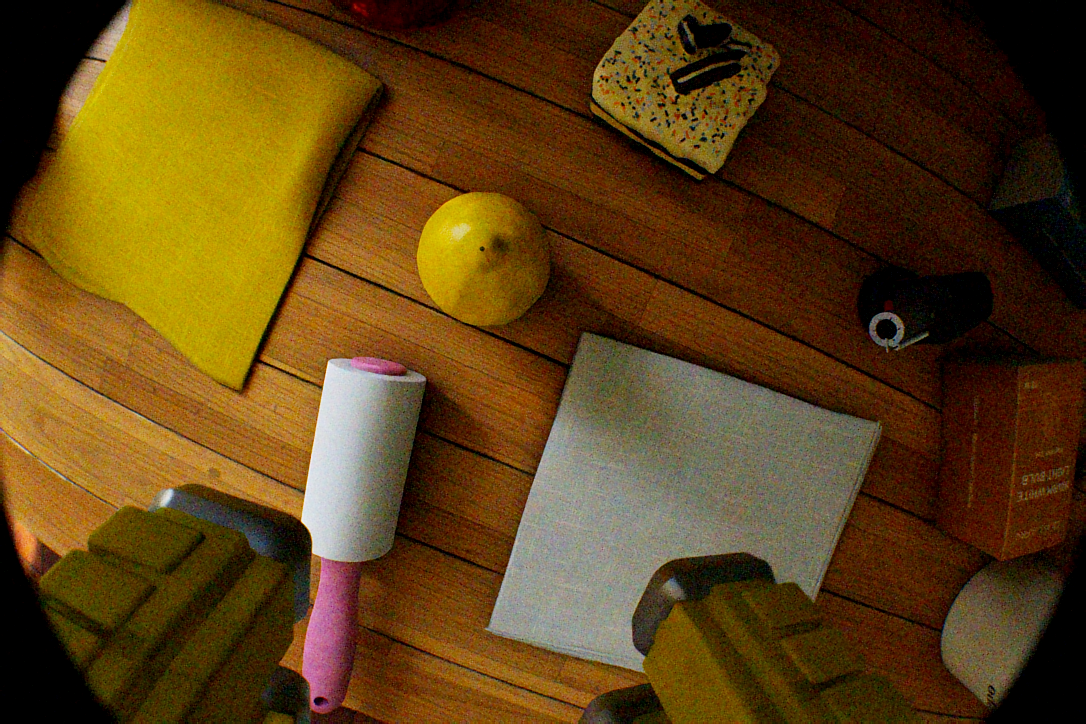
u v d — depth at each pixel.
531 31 0.268
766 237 0.282
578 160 0.276
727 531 0.291
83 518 0.294
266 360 0.285
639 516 0.289
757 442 0.286
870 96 0.274
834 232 0.283
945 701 0.318
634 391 0.281
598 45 0.270
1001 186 0.275
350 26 0.268
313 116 0.258
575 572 0.292
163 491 0.050
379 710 0.309
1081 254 0.241
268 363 0.287
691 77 0.227
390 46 0.268
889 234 0.283
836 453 0.287
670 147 0.243
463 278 0.205
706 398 0.281
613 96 0.234
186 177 0.269
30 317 0.279
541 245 0.223
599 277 0.283
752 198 0.280
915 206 0.281
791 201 0.280
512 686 0.309
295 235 0.271
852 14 0.269
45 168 0.269
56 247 0.270
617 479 0.287
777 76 0.273
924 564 0.305
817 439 0.285
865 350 0.290
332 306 0.283
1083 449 0.300
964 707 0.320
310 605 0.302
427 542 0.298
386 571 0.299
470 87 0.271
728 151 0.239
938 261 0.285
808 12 0.268
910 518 0.301
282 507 0.294
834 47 0.271
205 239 0.273
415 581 0.300
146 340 0.283
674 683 0.056
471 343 0.286
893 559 0.304
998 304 0.288
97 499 0.293
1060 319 0.289
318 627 0.265
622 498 0.288
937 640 0.311
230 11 0.254
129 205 0.270
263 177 0.270
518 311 0.230
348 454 0.239
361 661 0.305
